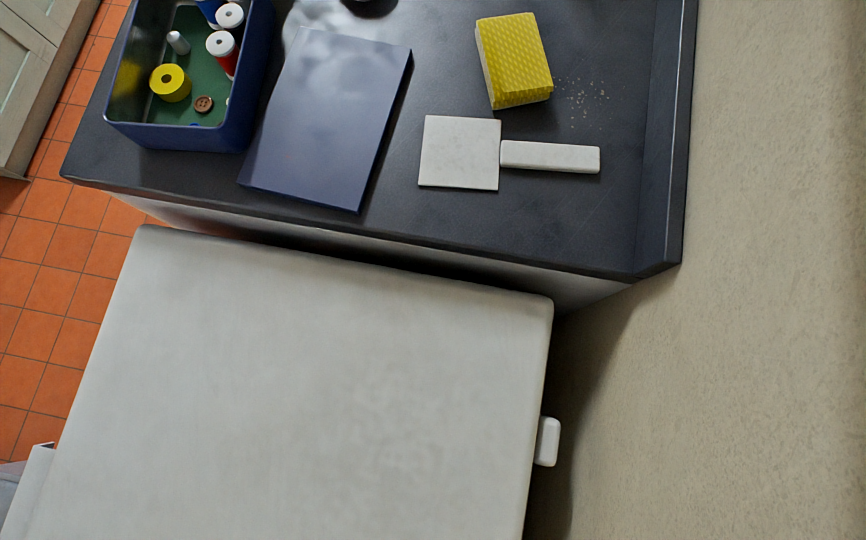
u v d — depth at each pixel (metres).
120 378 0.434
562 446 0.556
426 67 0.449
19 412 1.260
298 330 0.440
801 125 0.233
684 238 0.339
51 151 1.455
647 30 0.452
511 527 0.394
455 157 0.420
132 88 0.420
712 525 0.245
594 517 0.411
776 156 0.248
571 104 0.435
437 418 0.417
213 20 0.448
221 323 0.444
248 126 0.425
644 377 0.364
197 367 0.434
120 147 0.438
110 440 0.420
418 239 0.410
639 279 0.398
